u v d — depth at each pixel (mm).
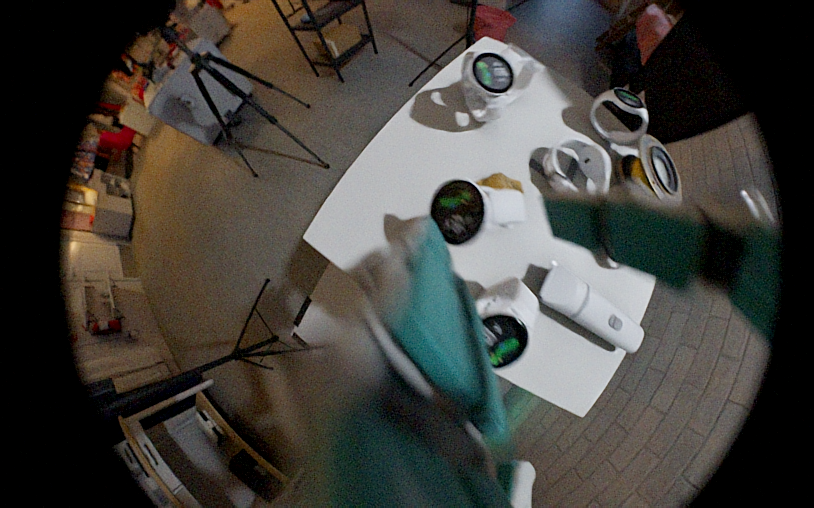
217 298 1060
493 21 775
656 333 370
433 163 185
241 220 1077
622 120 285
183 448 534
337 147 1064
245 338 1031
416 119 189
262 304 1035
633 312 165
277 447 975
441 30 1104
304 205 1052
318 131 1080
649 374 322
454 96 189
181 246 1118
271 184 1077
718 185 228
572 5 1105
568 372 166
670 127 134
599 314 141
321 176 1057
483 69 120
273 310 1029
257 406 1001
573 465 338
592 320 143
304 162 1071
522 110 184
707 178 279
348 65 1113
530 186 179
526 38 1069
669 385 241
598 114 180
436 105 189
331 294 1015
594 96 1010
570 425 470
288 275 1034
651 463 149
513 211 110
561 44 1054
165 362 952
